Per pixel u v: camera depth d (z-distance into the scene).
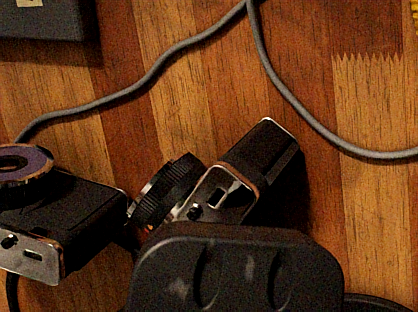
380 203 0.323
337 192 0.328
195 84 0.329
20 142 0.376
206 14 0.312
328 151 0.321
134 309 0.106
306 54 0.304
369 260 0.338
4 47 0.357
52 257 0.307
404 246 0.329
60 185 0.359
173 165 0.295
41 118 0.362
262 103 0.322
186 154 0.309
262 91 0.319
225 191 0.265
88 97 0.353
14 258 0.315
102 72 0.343
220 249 0.113
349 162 0.320
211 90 0.328
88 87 0.350
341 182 0.325
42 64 0.353
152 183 0.287
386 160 0.313
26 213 0.327
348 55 0.298
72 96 0.356
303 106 0.313
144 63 0.333
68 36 0.322
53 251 0.305
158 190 0.288
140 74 0.337
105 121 0.355
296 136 0.323
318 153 0.323
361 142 0.313
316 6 0.294
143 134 0.351
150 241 0.117
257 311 0.114
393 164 0.313
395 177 0.315
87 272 0.405
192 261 0.111
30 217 0.324
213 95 0.328
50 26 0.323
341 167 0.322
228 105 0.328
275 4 0.300
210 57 0.320
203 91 0.329
